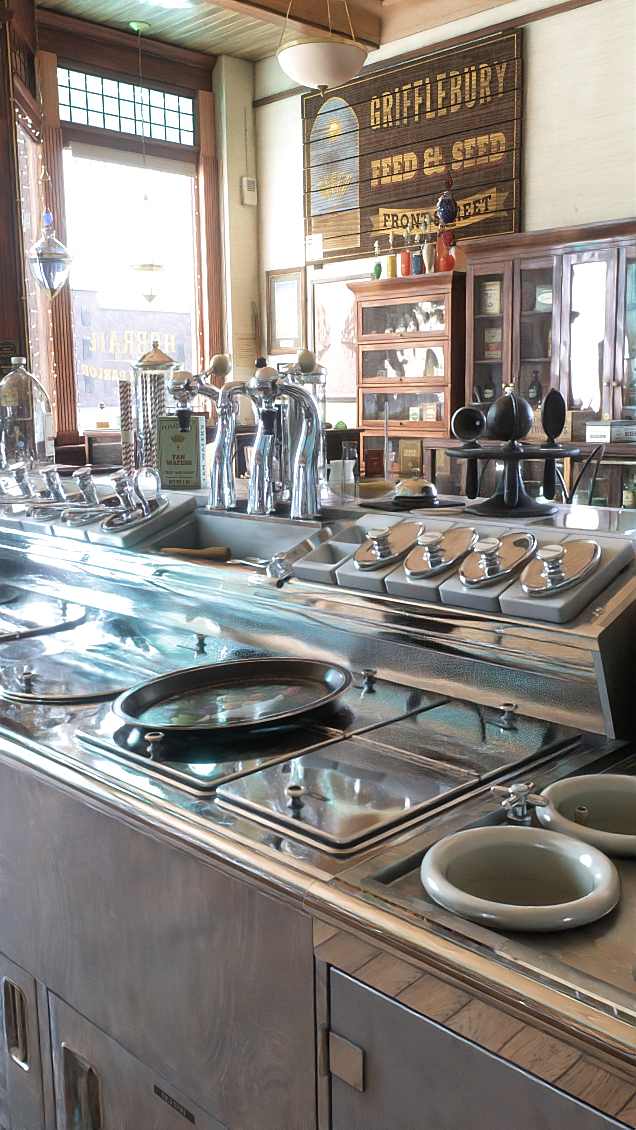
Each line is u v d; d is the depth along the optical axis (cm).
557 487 470.0
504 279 614.2
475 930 92.2
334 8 651.9
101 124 743.9
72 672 175.9
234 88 769.9
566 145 603.9
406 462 520.6
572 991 82.9
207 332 791.0
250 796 119.9
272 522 202.9
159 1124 127.2
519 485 185.1
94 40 699.2
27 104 631.8
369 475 547.6
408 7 661.0
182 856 115.9
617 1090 77.9
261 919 106.9
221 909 111.8
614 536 157.4
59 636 206.5
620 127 578.7
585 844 108.0
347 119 715.2
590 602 145.2
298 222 768.4
